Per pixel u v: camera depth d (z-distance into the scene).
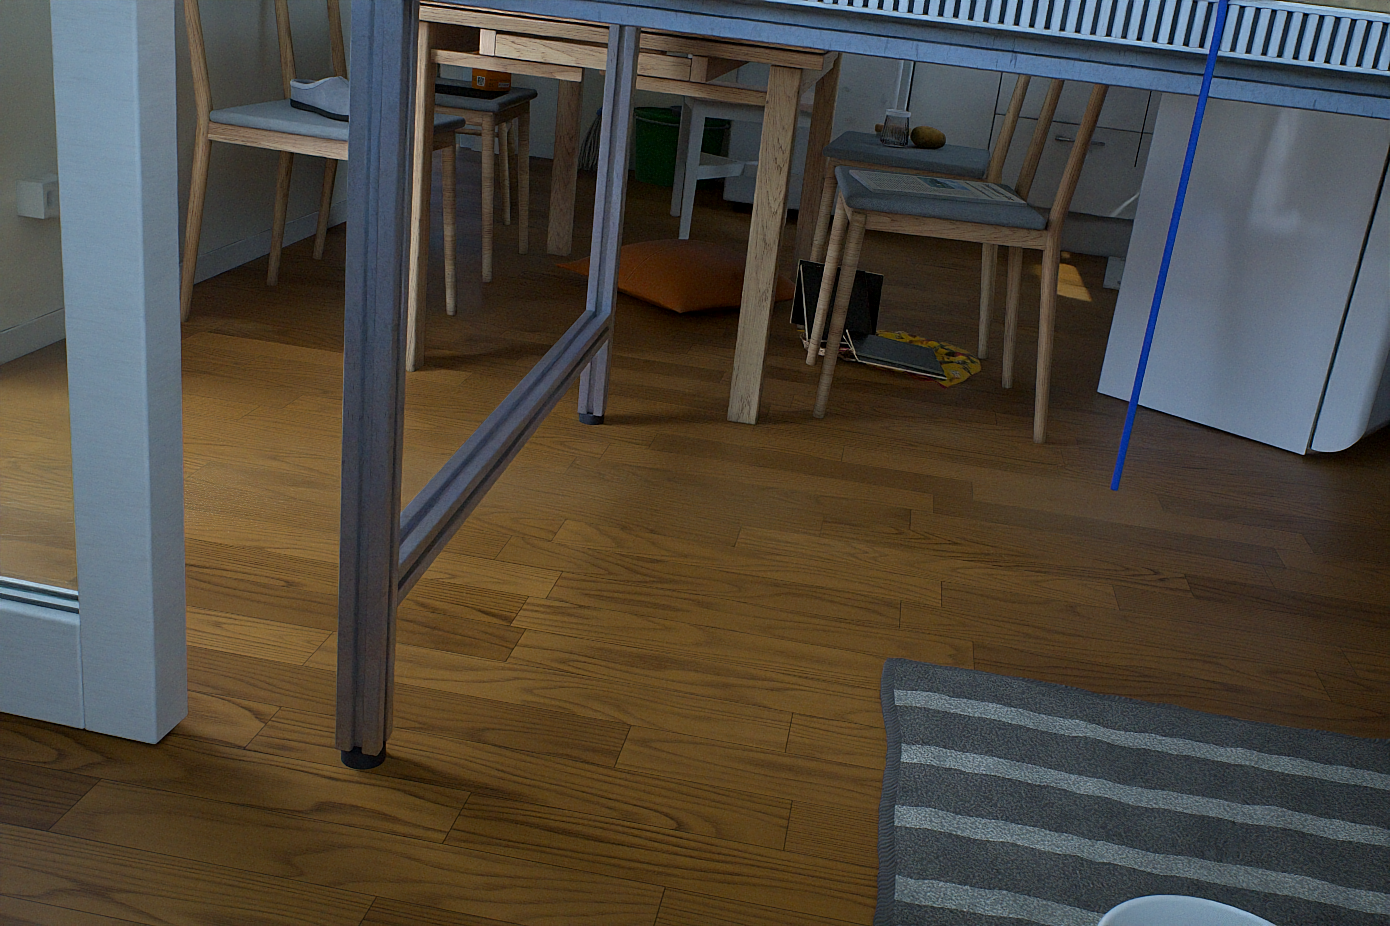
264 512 2.126
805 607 2.023
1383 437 3.202
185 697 1.546
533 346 3.130
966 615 2.058
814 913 1.376
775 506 2.382
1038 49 1.198
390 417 1.382
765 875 1.424
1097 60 1.195
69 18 1.253
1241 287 3.004
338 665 1.479
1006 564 2.256
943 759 1.652
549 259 3.974
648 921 1.337
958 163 3.358
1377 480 2.893
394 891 1.337
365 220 1.315
